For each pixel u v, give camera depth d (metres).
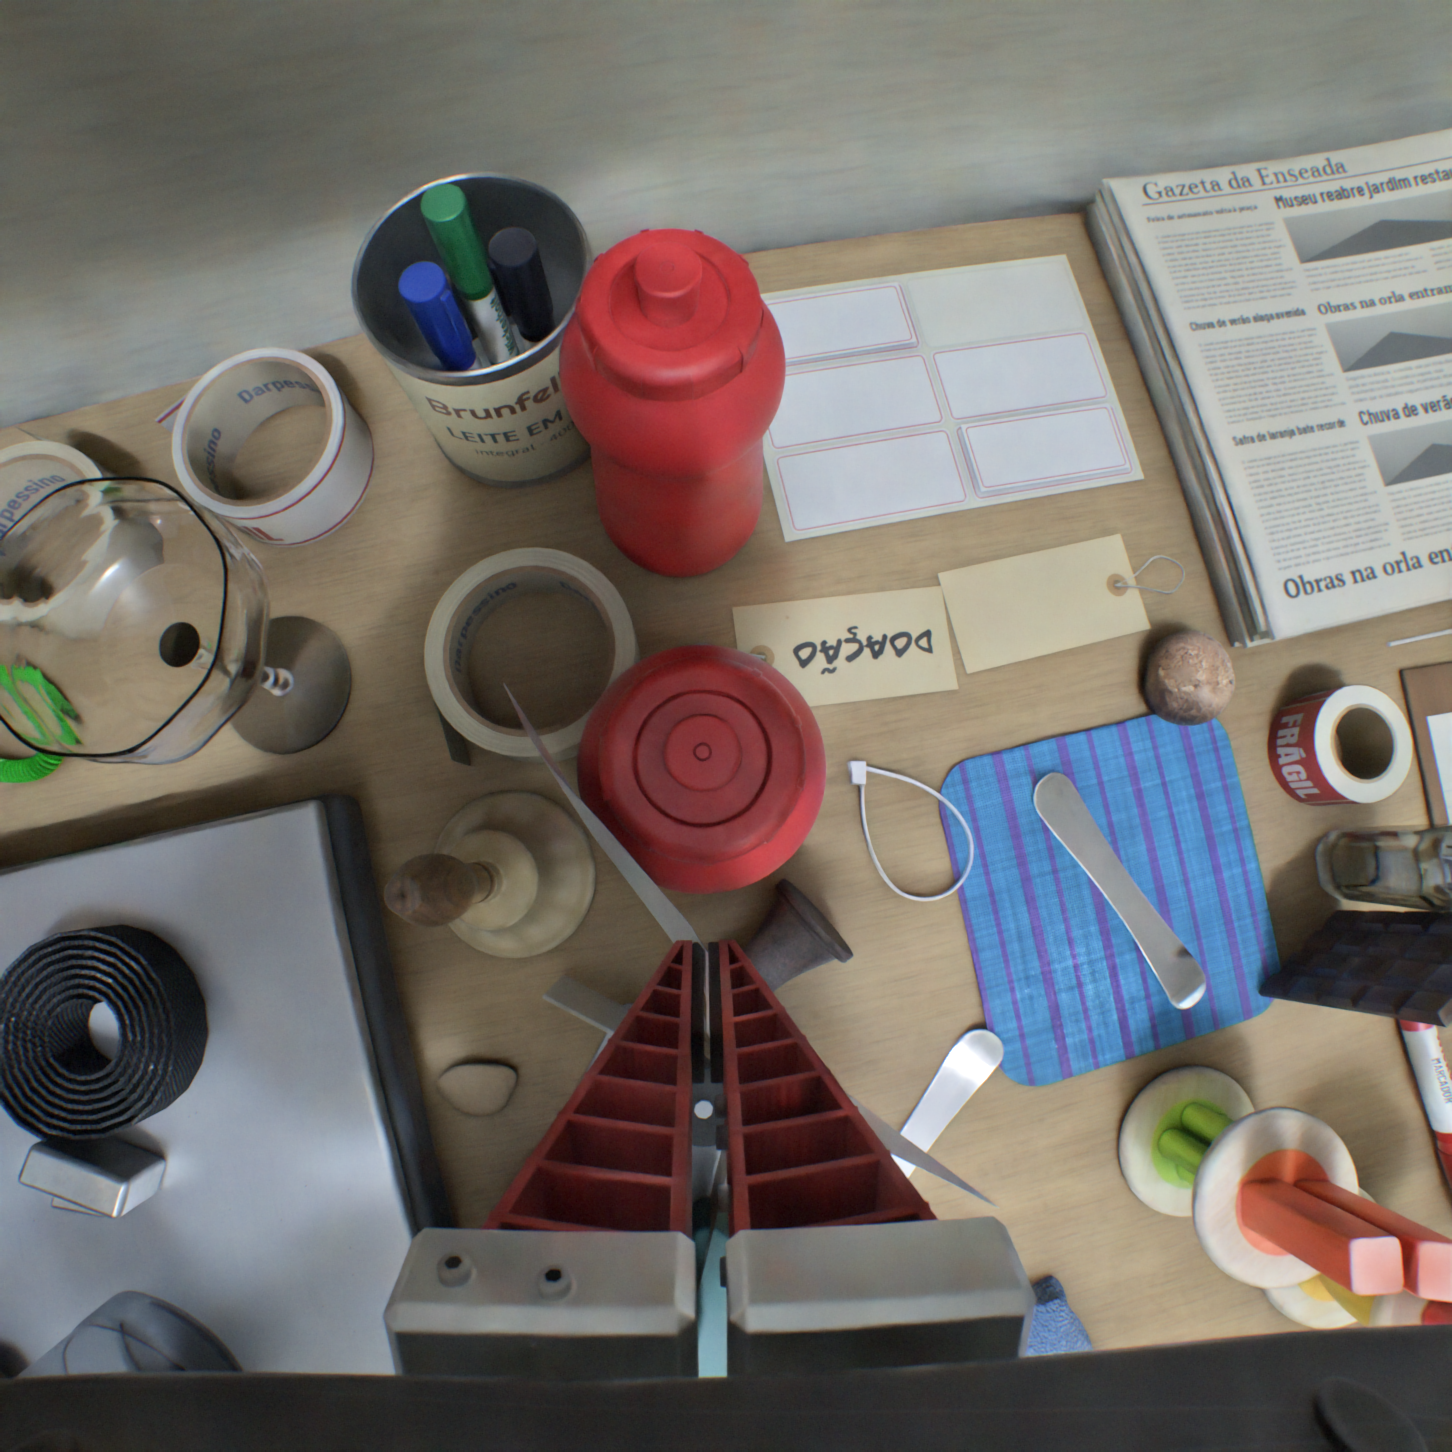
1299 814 0.442
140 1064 0.330
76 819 0.418
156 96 0.317
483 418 0.366
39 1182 0.317
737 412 0.275
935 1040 0.422
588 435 0.288
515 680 0.435
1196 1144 0.386
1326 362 0.431
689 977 0.143
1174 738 0.441
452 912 0.288
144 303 0.425
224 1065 0.352
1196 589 0.454
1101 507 0.457
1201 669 0.414
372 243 0.336
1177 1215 0.407
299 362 0.401
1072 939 0.428
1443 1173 0.423
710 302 0.256
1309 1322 0.402
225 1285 0.341
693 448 0.279
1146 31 0.392
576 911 0.415
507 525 0.444
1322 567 0.417
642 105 0.384
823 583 0.446
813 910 0.405
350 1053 0.355
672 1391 0.059
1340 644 0.454
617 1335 0.066
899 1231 0.076
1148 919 0.425
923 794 0.436
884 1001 0.424
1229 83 0.436
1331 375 0.430
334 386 0.400
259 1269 0.342
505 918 0.368
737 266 0.255
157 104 0.321
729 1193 0.094
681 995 0.136
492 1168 0.407
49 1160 0.318
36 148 0.327
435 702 0.399
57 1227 0.341
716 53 0.362
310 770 0.426
